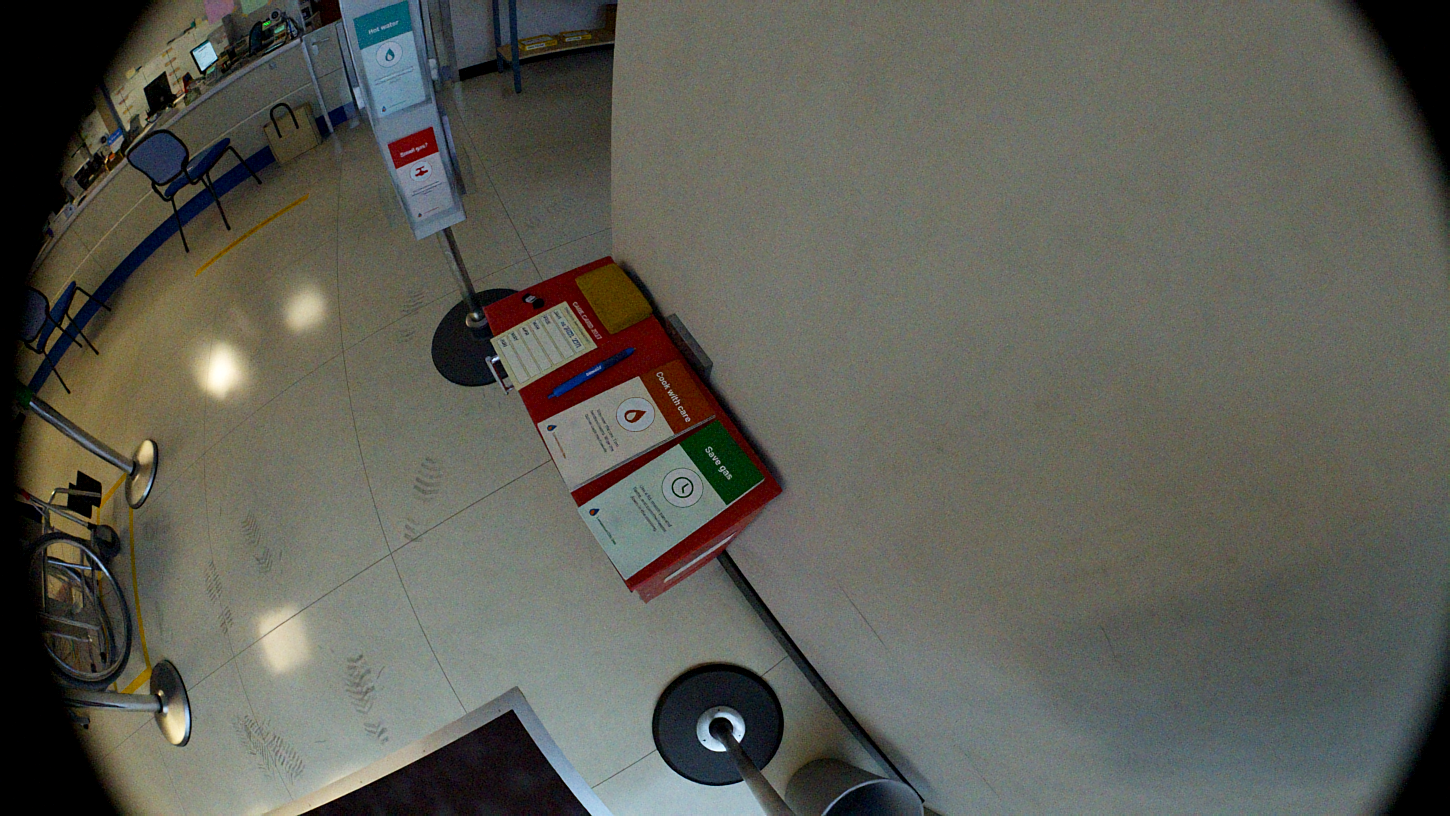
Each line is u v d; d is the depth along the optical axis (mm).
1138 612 204
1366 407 55
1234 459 127
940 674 466
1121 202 132
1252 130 63
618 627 972
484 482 1039
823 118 239
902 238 248
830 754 928
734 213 371
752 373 495
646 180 468
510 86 2005
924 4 142
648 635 980
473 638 863
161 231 818
